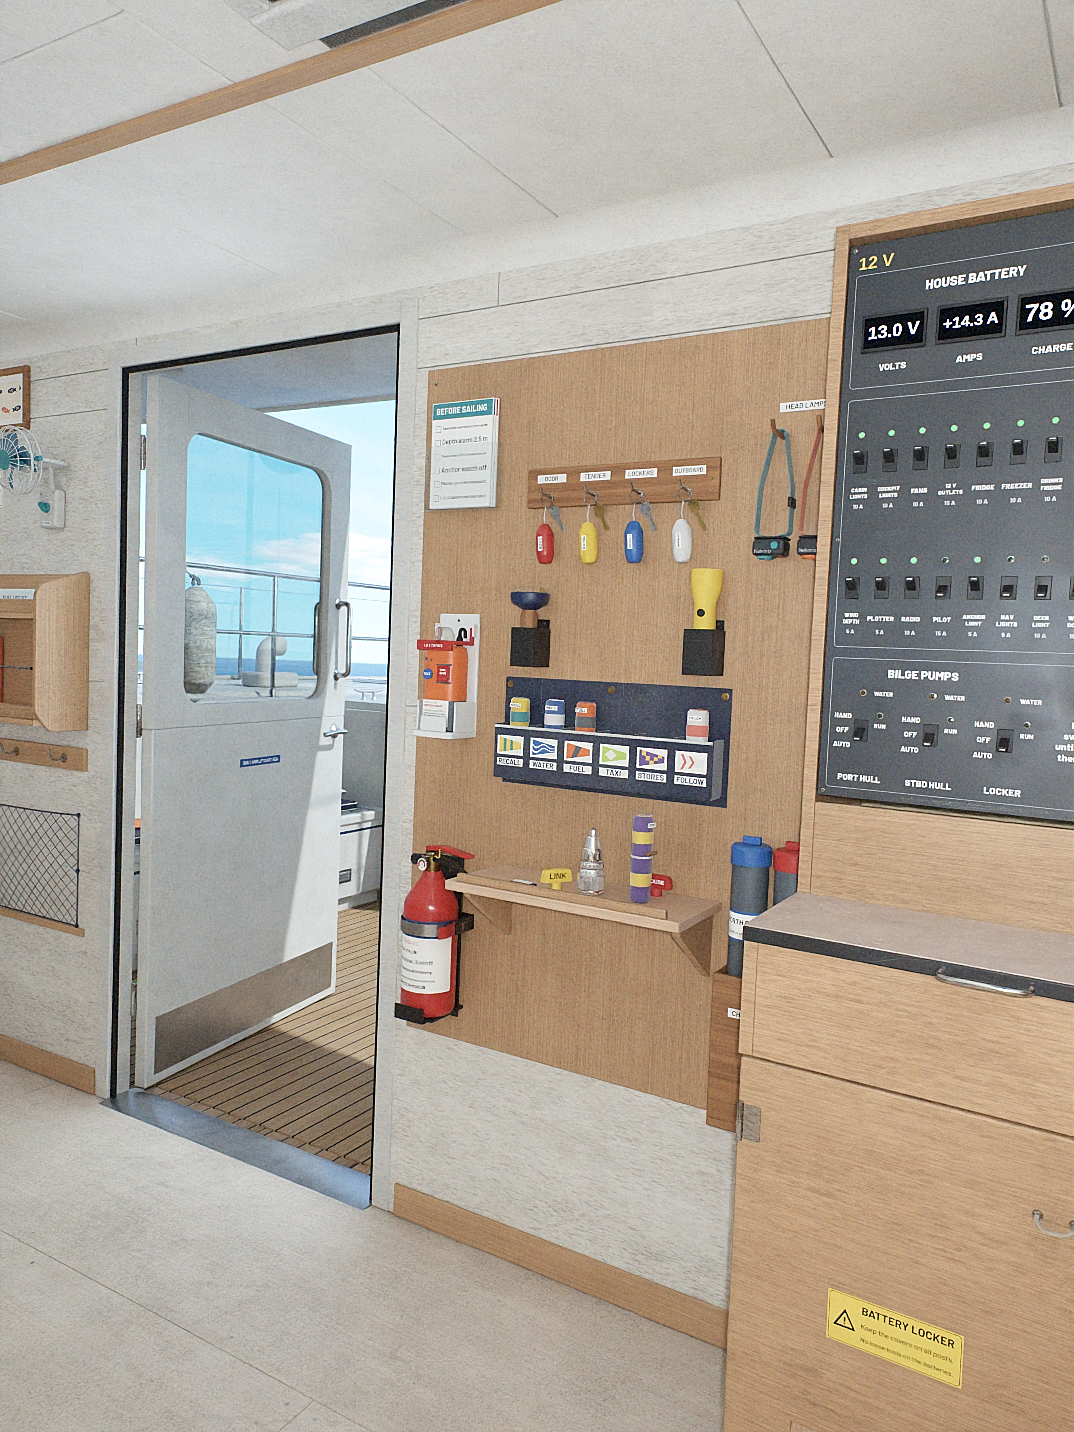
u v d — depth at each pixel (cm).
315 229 199.0
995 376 131.2
